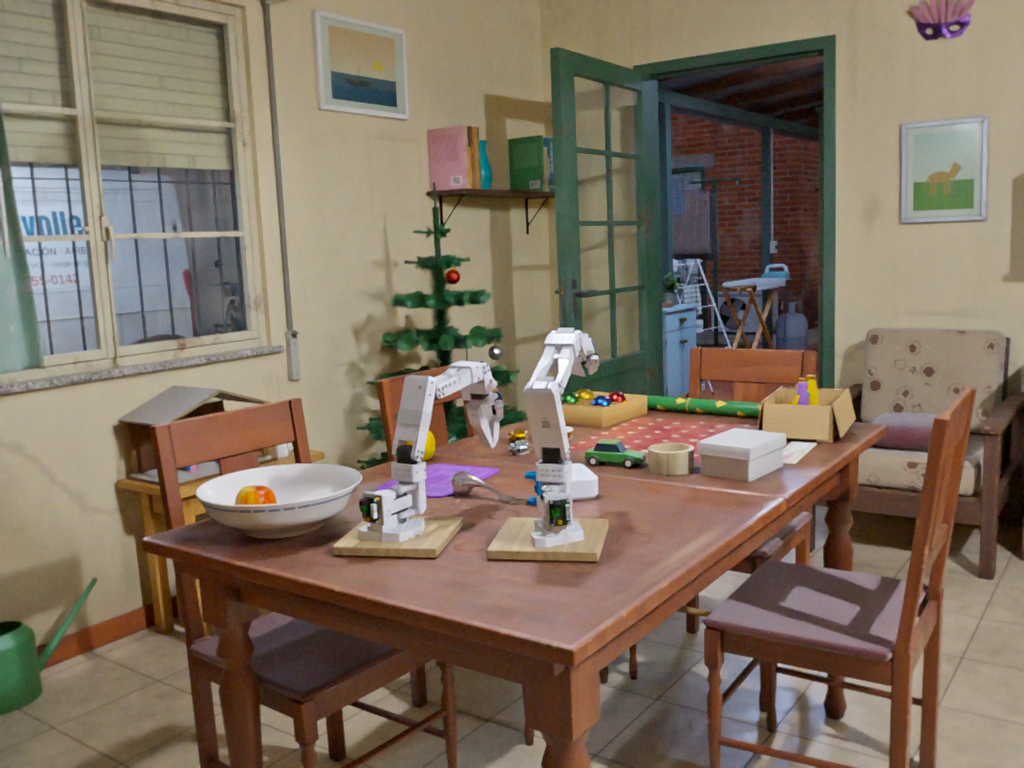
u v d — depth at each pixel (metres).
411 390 1.571
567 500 1.429
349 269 3.858
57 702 2.637
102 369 3.006
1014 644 2.744
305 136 3.624
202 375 3.298
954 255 3.896
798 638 1.840
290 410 2.176
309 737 1.707
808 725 2.351
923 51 3.844
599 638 1.159
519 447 2.159
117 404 3.033
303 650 1.872
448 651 1.366
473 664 1.341
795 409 2.160
